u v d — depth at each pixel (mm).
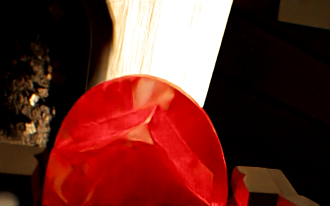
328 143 1192
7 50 133
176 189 76
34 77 136
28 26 130
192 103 100
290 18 997
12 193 76
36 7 130
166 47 180
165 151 78
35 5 132
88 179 72
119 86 95
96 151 73
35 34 130
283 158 1192
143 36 177
